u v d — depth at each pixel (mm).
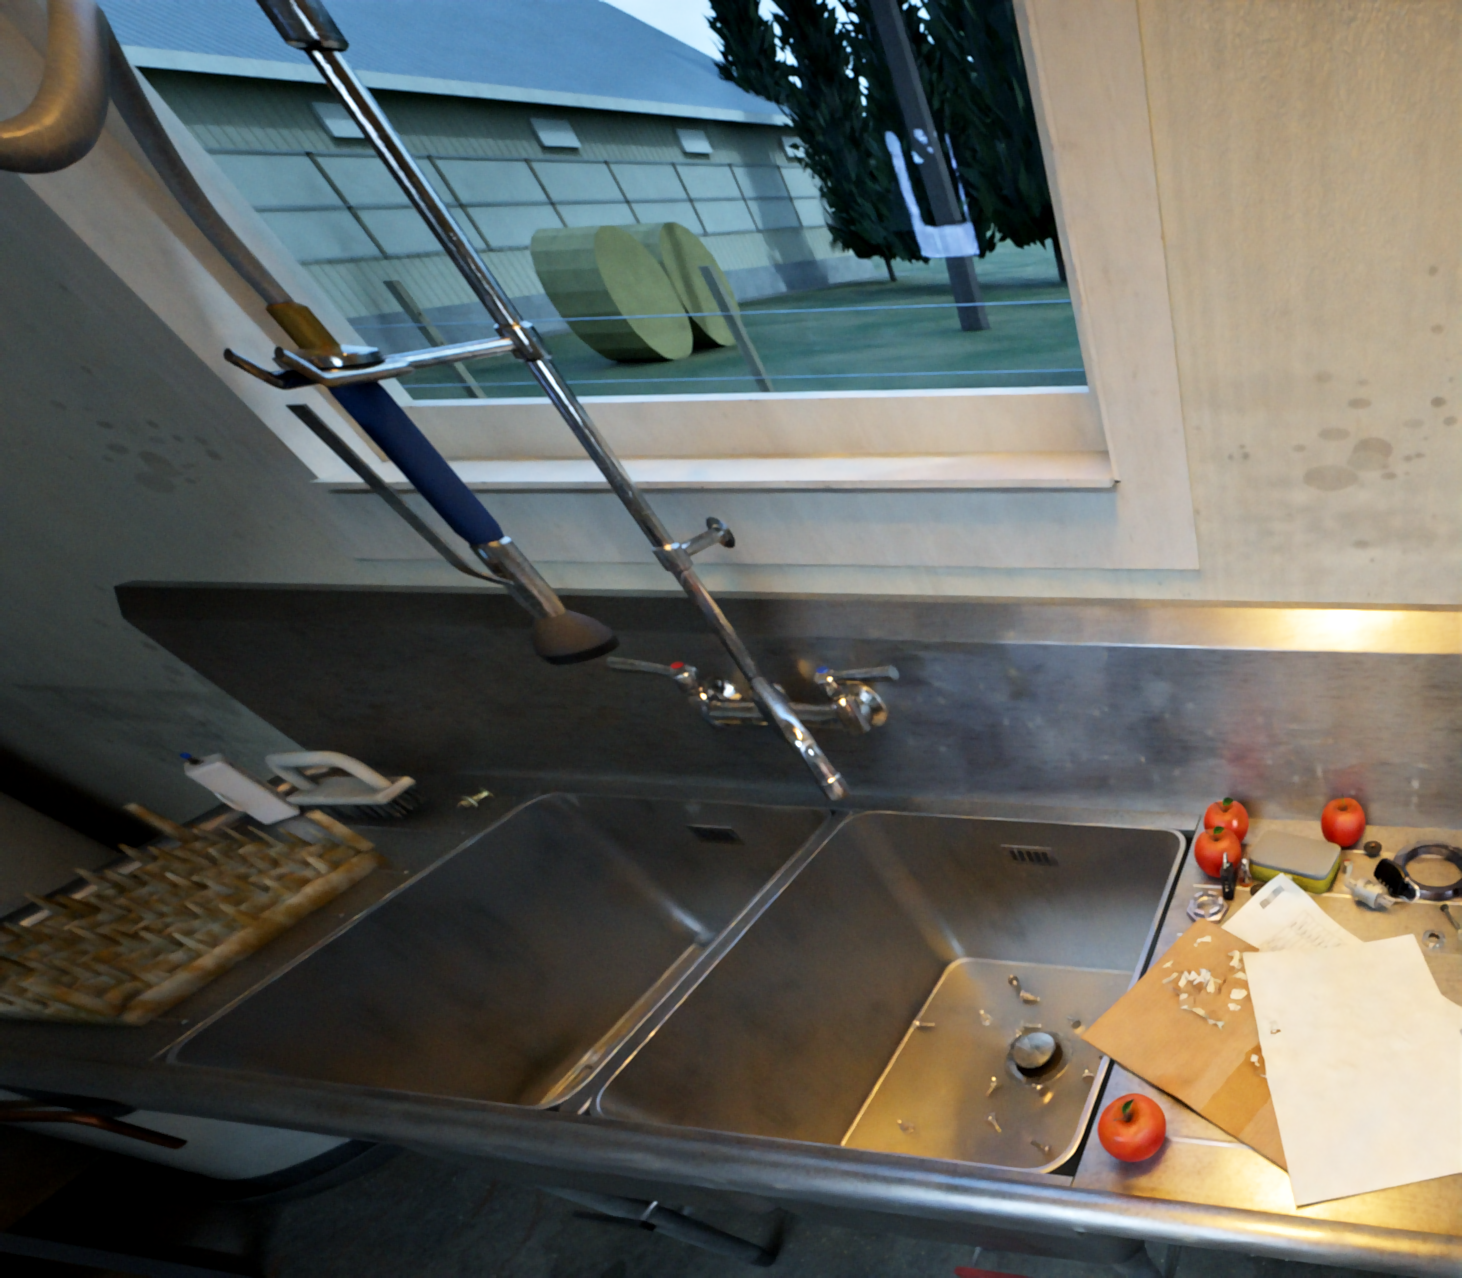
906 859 974
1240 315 519
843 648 751
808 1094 874
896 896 1005
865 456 694
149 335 630
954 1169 562
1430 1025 639
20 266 604
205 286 638
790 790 945
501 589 792
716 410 692
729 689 809
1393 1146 563
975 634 720
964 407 660
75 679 1029
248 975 747
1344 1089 594
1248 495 615
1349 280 495
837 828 884
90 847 1235
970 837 919
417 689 889
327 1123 602
